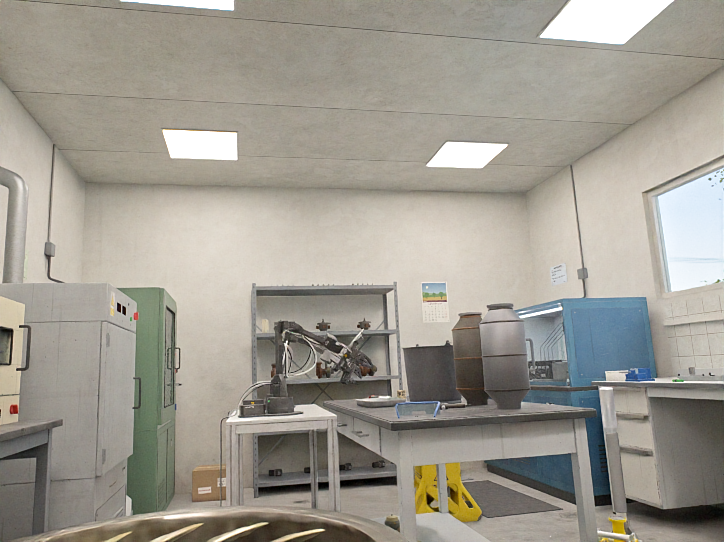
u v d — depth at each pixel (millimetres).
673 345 4298
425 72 3759
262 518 1330
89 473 2683
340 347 2891
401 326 5925
